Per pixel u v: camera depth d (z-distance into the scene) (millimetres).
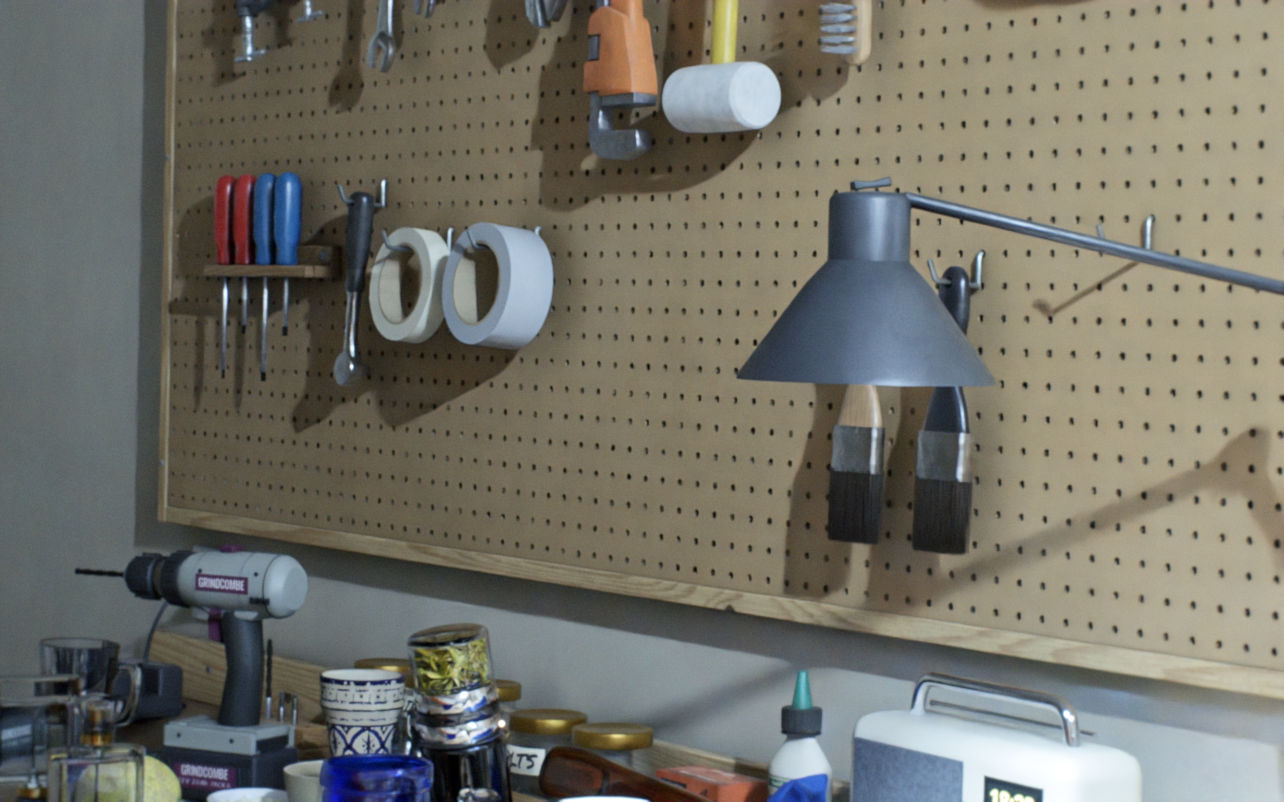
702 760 2507
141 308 3415
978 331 2220
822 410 2369
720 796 2375
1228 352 2016
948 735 2102
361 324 2958
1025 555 2178
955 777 2078
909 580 2283
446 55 2830
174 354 3290
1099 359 2116
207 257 3227
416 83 2874
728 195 2470
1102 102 2114
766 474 2427
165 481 3302
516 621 2776
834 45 2358
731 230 2467
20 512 3686
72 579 3563
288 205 3010
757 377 1724
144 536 3407
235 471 3173
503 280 2622
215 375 3211
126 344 3446
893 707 2337
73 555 3561
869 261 1736
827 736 2404
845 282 1728
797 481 2395
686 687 2559
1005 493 2195
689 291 2514
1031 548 2172
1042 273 2164
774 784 2311
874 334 1703
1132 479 2089
